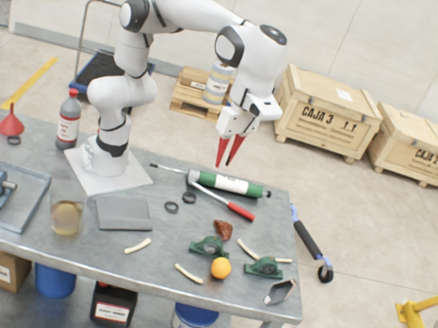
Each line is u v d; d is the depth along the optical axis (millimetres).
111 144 1537
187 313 1836
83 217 1421
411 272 3085
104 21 4213
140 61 1364
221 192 1763
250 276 1437
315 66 4353
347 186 3818
